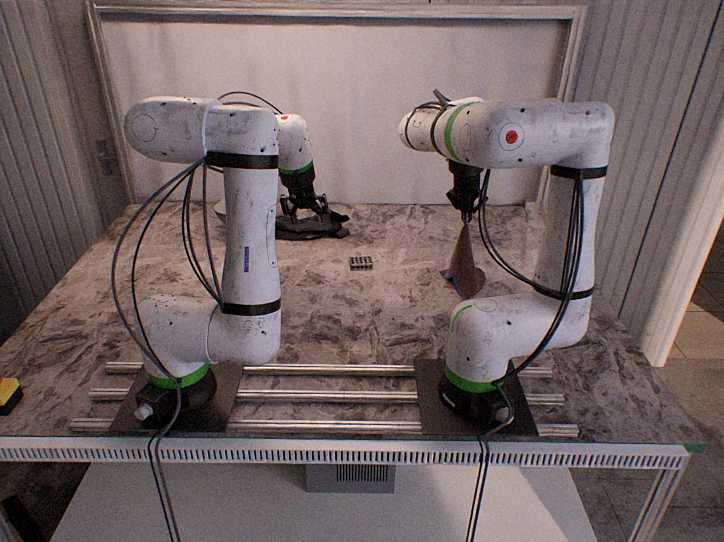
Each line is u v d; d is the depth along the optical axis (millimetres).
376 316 1596
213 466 1930
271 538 1700
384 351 1459
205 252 1913
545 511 1793
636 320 2621
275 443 1191
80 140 2261
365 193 2268
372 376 1374
